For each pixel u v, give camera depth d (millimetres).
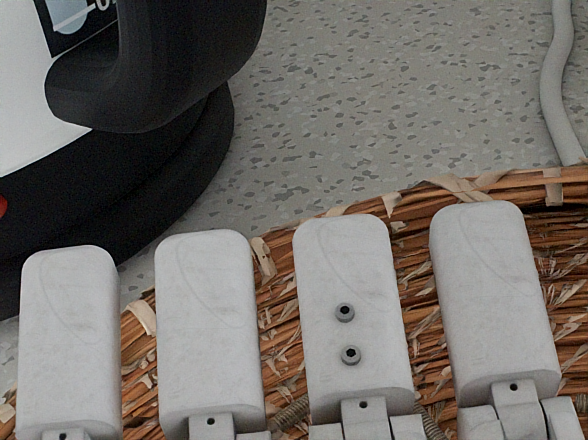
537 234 211
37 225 259
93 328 146
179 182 283
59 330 145
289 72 347
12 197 250
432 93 324
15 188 249
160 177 282
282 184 299
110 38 238
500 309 145
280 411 210
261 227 286
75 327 146
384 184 292
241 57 226
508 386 142
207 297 147
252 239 192
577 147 281
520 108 311
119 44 211
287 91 338
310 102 330
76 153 254
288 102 332
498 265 148
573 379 218
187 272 149
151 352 193
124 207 275
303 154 309
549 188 196
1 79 230
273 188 298
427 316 219
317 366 142
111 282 152
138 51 205
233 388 140
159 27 199
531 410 139
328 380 141
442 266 151
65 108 237
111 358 146
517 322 144
